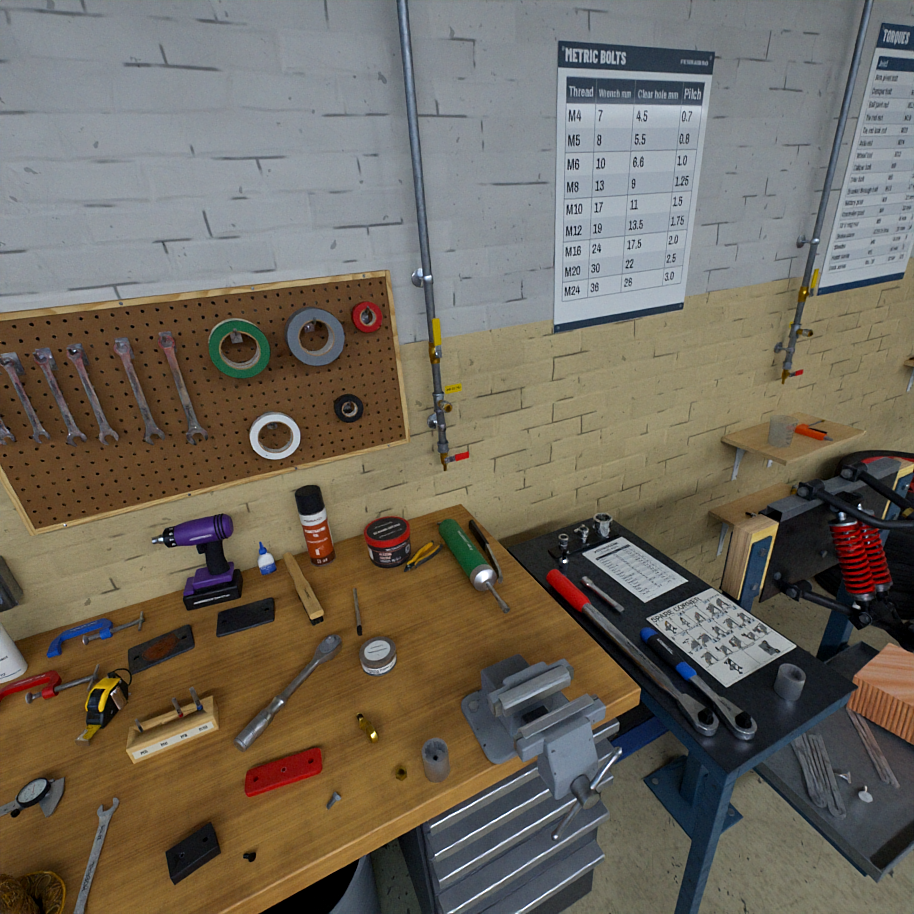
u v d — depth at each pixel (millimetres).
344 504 1328
